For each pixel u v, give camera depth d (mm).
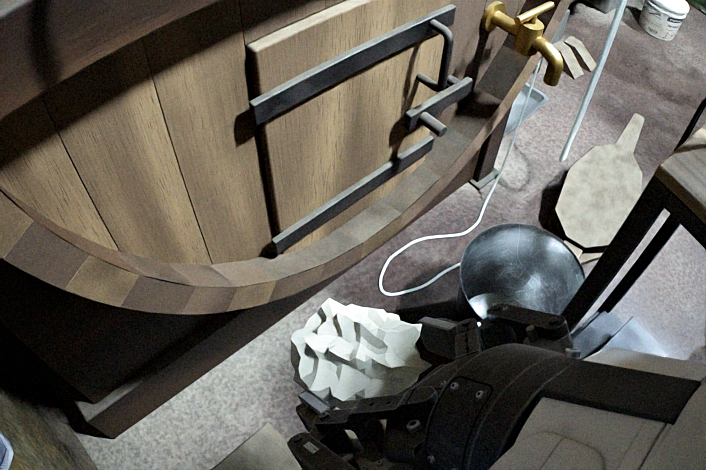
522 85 869
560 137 1692
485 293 1360
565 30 2065
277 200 702
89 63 345
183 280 606
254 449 588
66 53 325
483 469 167
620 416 129
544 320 263
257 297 729
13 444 710
